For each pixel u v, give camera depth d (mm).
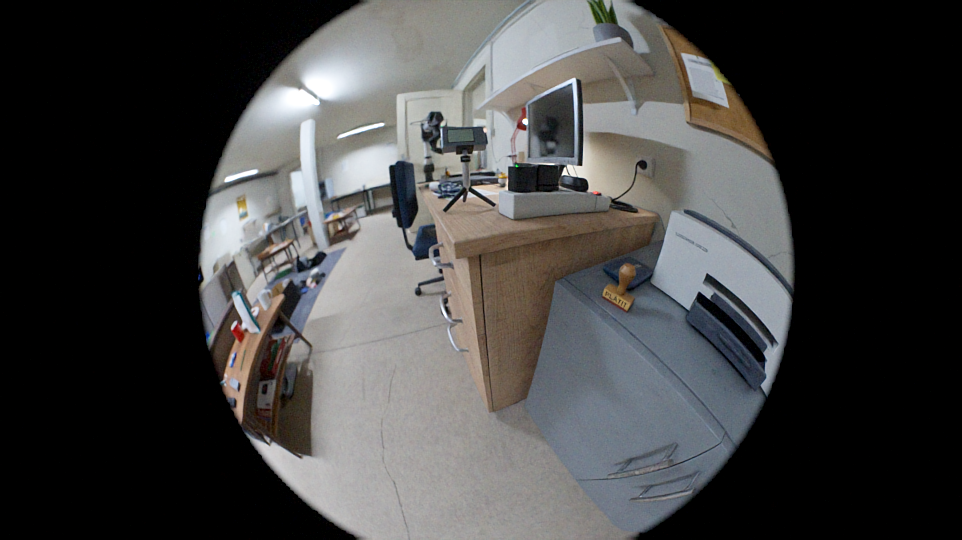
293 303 1037
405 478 336
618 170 590
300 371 597
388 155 3809
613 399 204
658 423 120
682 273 207
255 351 238
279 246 1404
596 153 655
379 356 847
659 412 123
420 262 1760
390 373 768
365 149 3420
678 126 270
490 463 446
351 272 1625
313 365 674
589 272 318
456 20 471
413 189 1025
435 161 2177
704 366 112
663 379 128
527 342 436
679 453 65
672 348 156
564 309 294
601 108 518
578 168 783
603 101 489
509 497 312
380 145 3566
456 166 2316
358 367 759
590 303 250
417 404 650
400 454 428
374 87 1308
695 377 108
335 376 669
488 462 449
